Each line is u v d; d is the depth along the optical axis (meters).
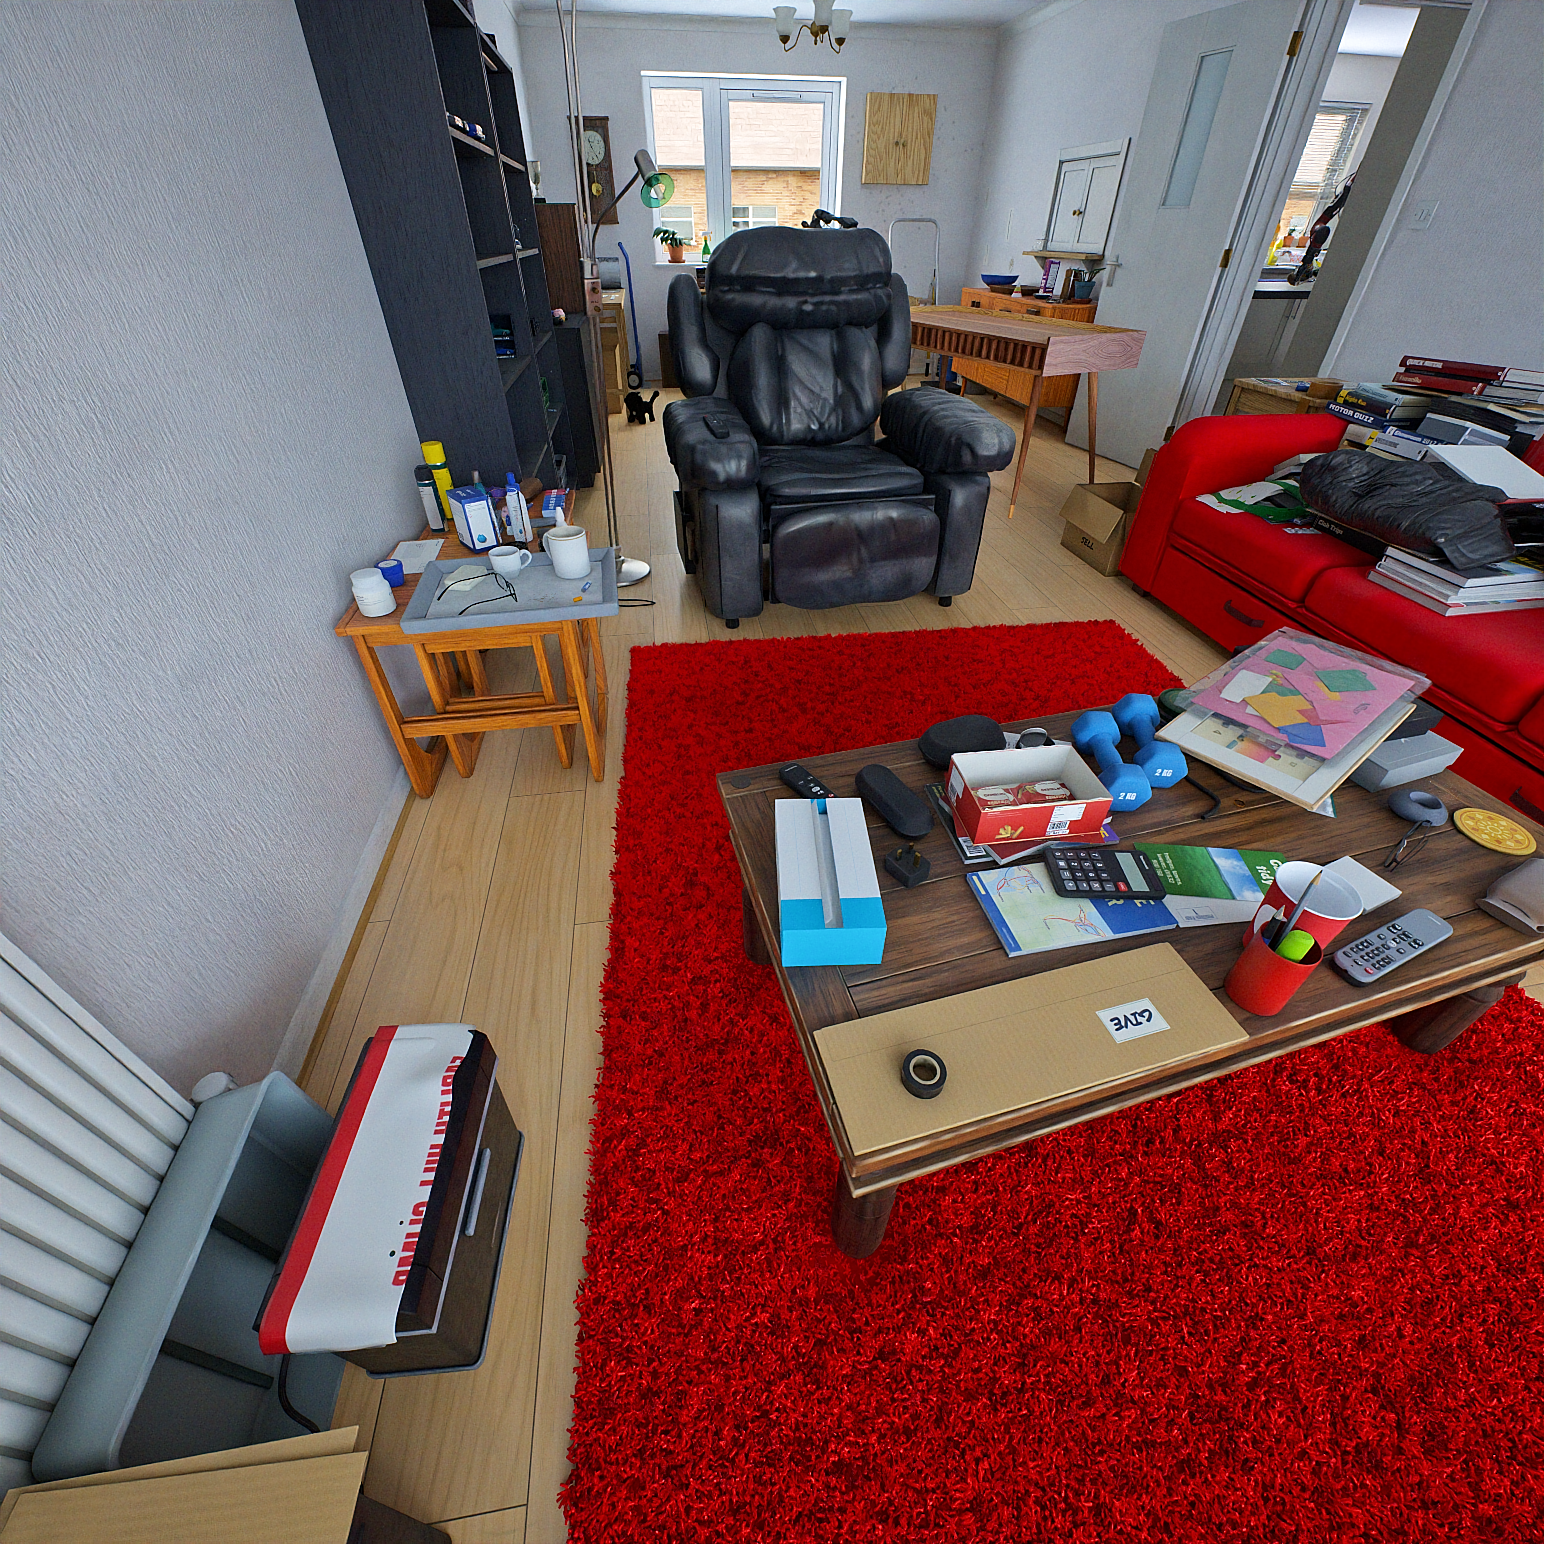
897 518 2.229
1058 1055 0.740
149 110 1.016
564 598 1.487
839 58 5.228
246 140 1.274
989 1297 0.903
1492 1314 0.887
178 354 1.042
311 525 1.400
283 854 1.200
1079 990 0.803
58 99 0.850
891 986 0.816
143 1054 0.858
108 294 0.911
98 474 0.872
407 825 1.660
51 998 0.652
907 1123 0.684
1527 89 2.186
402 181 1.719
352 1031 1.235
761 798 1.082
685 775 1.785
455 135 1.783
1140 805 1.049
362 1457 0.556
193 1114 0.817
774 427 2.514
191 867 0.975
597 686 1.999
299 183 1.468
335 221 1.631
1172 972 0.823
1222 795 1.091
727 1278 0.922
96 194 0.902
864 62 5.264
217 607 1.084
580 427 3.593
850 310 2.452
